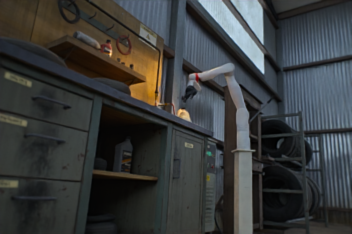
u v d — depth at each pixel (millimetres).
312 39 6839
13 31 1654
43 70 1084
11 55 964
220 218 3818
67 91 1185
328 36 6652
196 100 3600
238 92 2280
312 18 6982
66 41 1690
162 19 3168
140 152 1823
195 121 3527
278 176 3966
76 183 1156
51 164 1075
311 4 7048
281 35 7218
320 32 6785
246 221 1989
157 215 1596
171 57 3105
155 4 3090
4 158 941
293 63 6951
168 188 1664
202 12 3973
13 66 994
